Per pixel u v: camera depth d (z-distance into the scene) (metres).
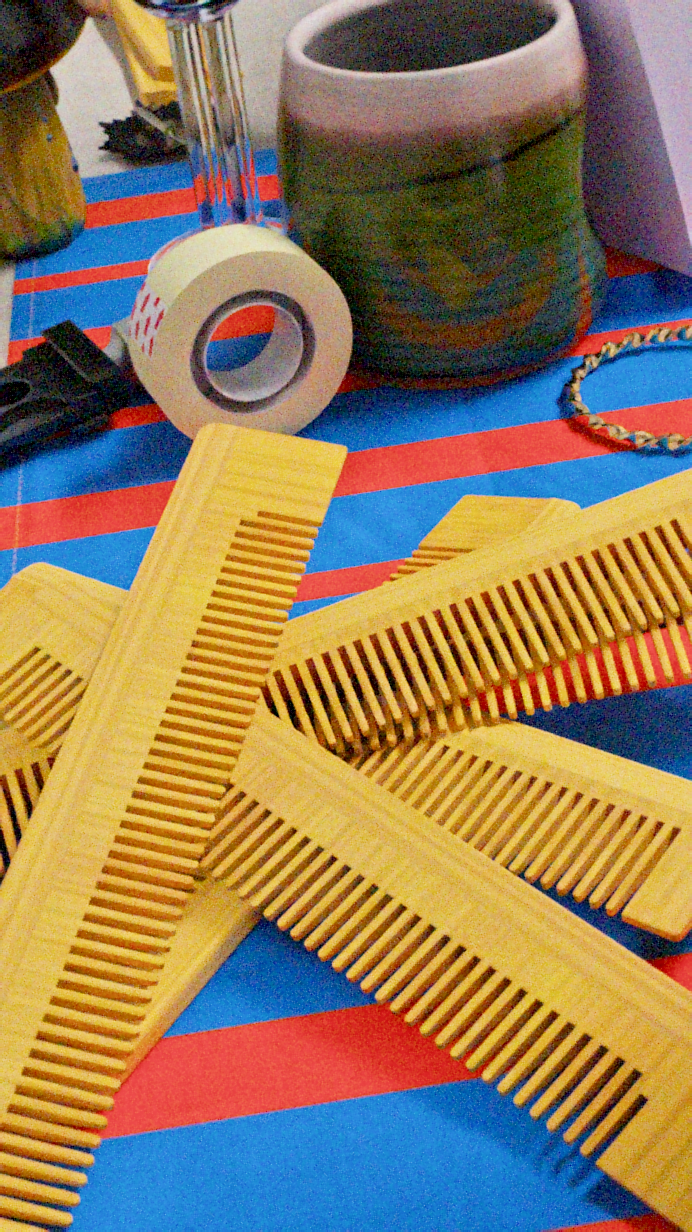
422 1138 0.323
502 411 0.516
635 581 0.396
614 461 0.489
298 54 0.501
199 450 0.430
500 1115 0.325
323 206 0.505
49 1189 0.316
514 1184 0.313
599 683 0.385
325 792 0.368
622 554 0.400
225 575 0.406
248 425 0.510
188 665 0.389
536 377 0.529
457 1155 0.319
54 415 0.522
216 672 0.388
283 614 0.399
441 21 0.544
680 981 0.344
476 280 0.502
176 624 0.397
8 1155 0.320
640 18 0.503
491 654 0.400
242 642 0.396
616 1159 0.309
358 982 0.354
